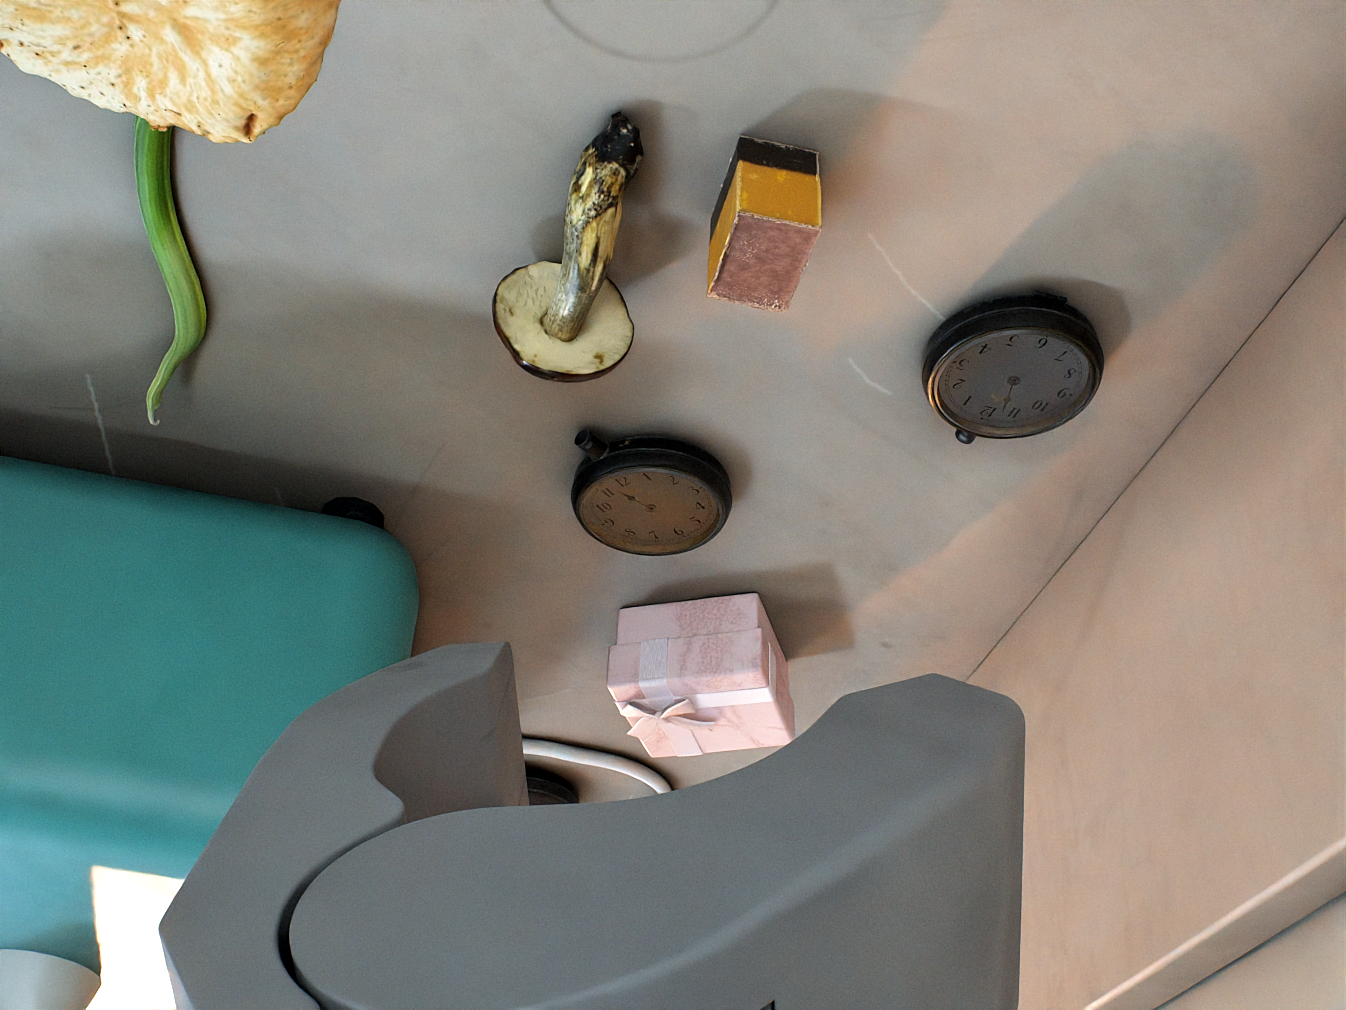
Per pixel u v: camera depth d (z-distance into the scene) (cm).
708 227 35.8
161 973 43.4
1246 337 38.2
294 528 42.2
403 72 32.4
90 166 34.8
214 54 24.8
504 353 39.7
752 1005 15.8
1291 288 36.4
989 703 21.9
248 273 37.6
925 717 21.0
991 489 43.7
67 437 43.3
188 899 16.5
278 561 41.3
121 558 40.1
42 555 39.5
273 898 16.4
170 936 15.8
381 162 34.5
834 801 17.8
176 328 38.6
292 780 19.1
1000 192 34.6
